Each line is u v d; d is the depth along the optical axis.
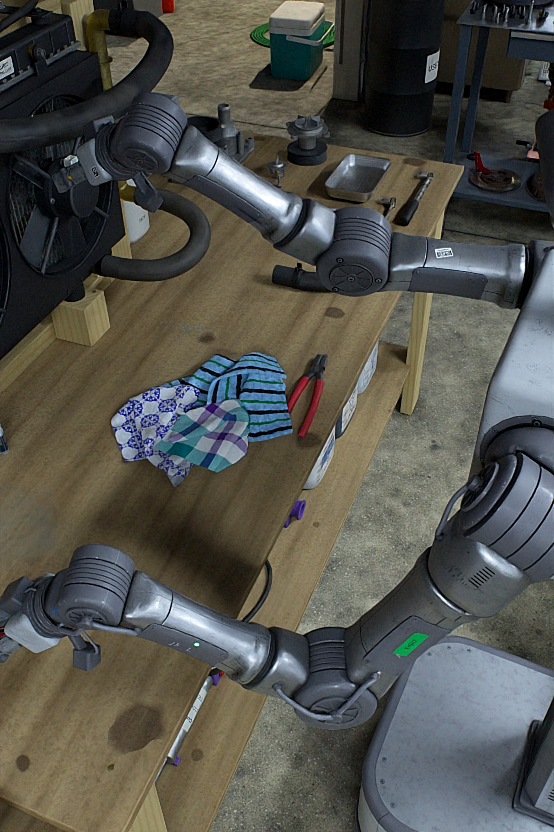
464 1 4.175
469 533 0.757
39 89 1.183
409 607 0.836
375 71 4.021
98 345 1.538
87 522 1.210
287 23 4.590
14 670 1.028
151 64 1.231
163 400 1.375
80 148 1.018
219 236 1.842
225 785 1.508
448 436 2.496
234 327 1.578
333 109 4.449
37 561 1.156
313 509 2.015
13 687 1.010
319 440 1.338
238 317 1.603
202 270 1.734
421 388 2.669
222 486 1.263
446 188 2.010
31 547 1.175
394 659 0.879
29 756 0.944
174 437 1.310
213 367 1.429
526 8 2.912
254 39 5.308
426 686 1.588
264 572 1.872
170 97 2.392
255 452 1.319
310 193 1.996
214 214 1.919
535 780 1.369
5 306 1.232
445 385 2.679
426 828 1.390
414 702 1.563
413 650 0.869
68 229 1.371
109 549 0.843
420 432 2.511
